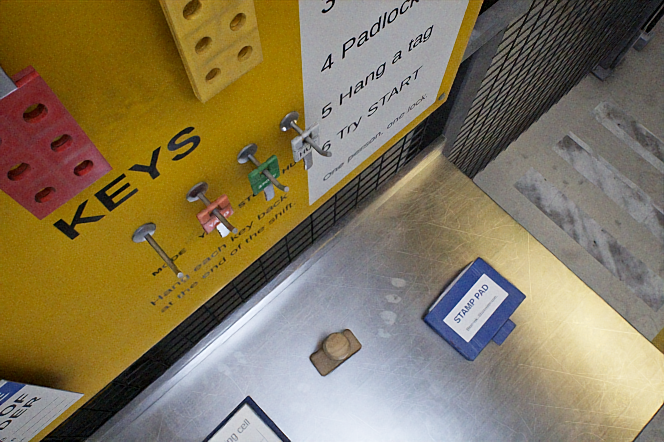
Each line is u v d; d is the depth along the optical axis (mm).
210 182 391
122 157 299
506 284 718
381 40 421
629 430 671
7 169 210
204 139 344
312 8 325
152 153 316
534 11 2042
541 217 1744
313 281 731
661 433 1518
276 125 400
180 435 660
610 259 1697
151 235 386
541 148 1834
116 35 235
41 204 237
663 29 2022
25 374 403
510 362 698
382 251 748
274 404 675
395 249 749
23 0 195
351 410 674
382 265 741
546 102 1612
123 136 287
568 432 669
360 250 748
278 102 377
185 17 221
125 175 313
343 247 749
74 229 316
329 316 715
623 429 671
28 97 193
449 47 540
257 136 391
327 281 732
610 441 666
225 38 245
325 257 744
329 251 747
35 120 204
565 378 692
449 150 1052
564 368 696
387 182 741
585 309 724
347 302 722
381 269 739
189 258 462
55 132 213
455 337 692
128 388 1356
